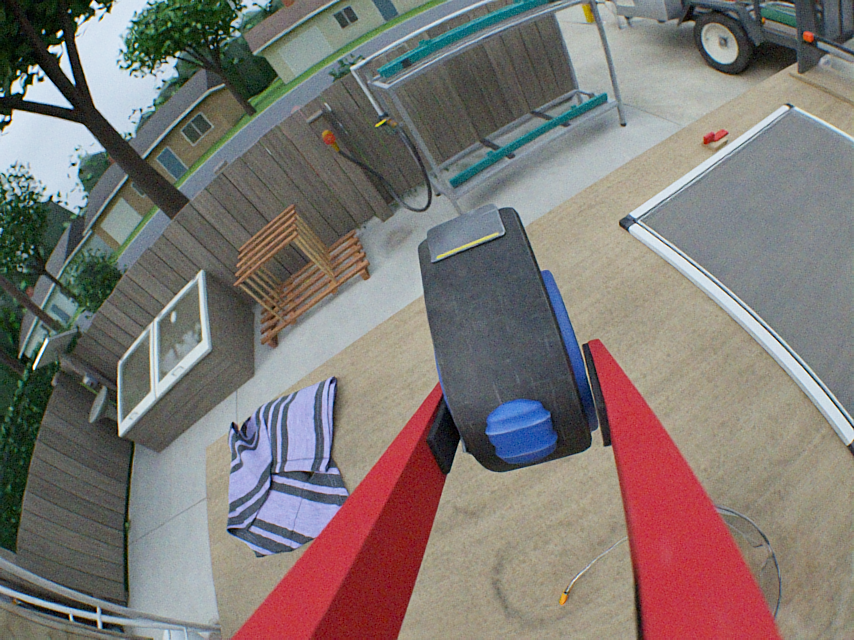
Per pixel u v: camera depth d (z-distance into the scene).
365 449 0.400
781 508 0.179
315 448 0.420
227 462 0.492
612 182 0.459
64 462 1.669
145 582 1.527
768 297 0.271
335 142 1.817
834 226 0.253
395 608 0.056
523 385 0.083
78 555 1.346
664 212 0.383
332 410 0.438
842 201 0.255
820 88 0.343
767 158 0.347
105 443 2.167
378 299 1.934
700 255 0.332
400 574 0.062
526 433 0.081
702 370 0.279
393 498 0.068
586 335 0.357
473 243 0.097
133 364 2.299
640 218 0.394
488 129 2.268
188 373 1.878
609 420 0.067
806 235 0.273
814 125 0.319
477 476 0.327
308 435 0.431
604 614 0.208
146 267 1.955
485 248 0.096
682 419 0.267
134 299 2.040
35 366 1.692
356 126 1.971
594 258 0.404
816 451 0.182
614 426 0.062
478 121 2.206
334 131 1.860
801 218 0.285
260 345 2.240
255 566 0.365
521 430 0.081
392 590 0.058
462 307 0.092
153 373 1.958
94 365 2.162
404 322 0.485
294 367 1.946
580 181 1.761
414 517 0.073
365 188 2.164
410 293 1.846
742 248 0.314
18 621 0.117
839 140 0.282
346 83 1.774
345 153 1.970
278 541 0.372
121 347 2.199
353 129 1.977
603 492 0.268
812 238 0.267
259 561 0.367
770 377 0.239
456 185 1.874
